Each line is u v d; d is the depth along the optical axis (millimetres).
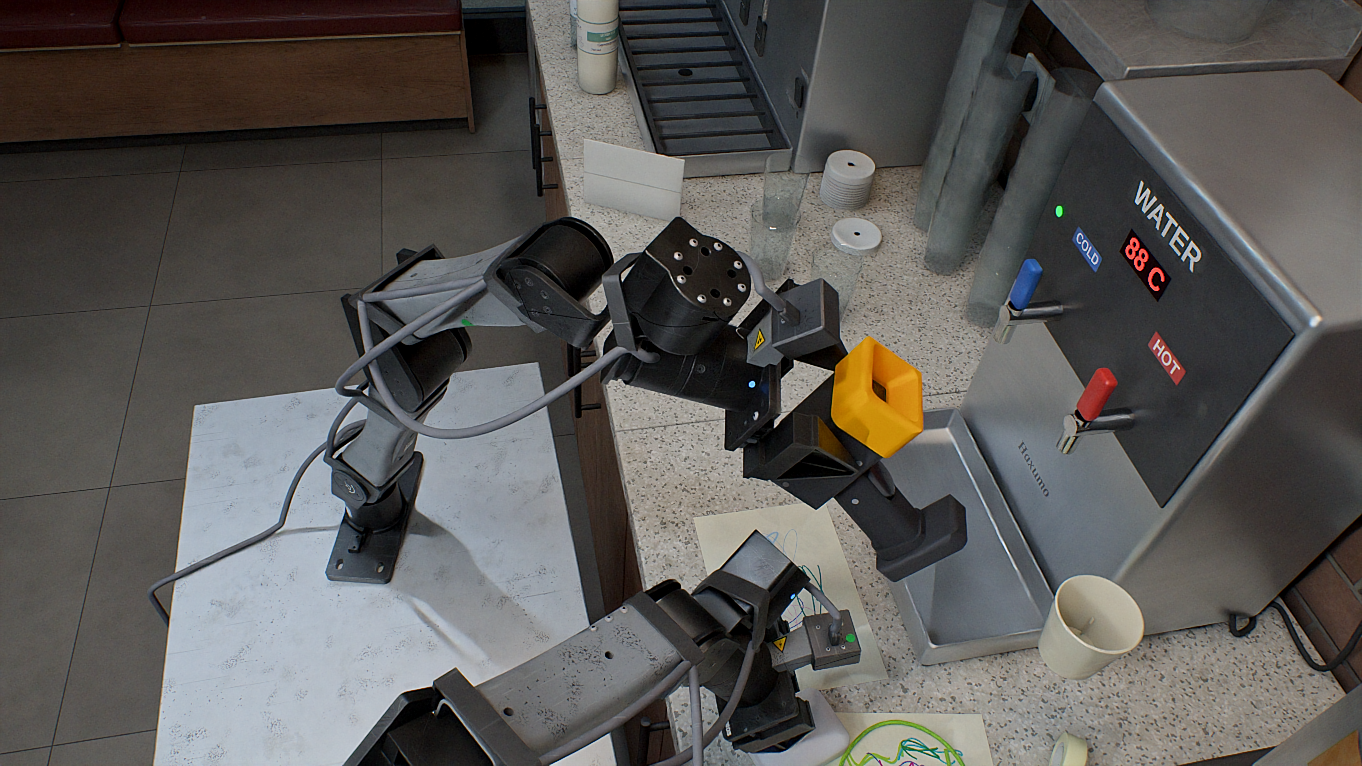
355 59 2956
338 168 3050
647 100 1717
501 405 1326
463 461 1259
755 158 1635
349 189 2984
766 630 887
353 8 2837
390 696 1045
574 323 678
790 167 1680
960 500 1218
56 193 2882
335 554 1144
